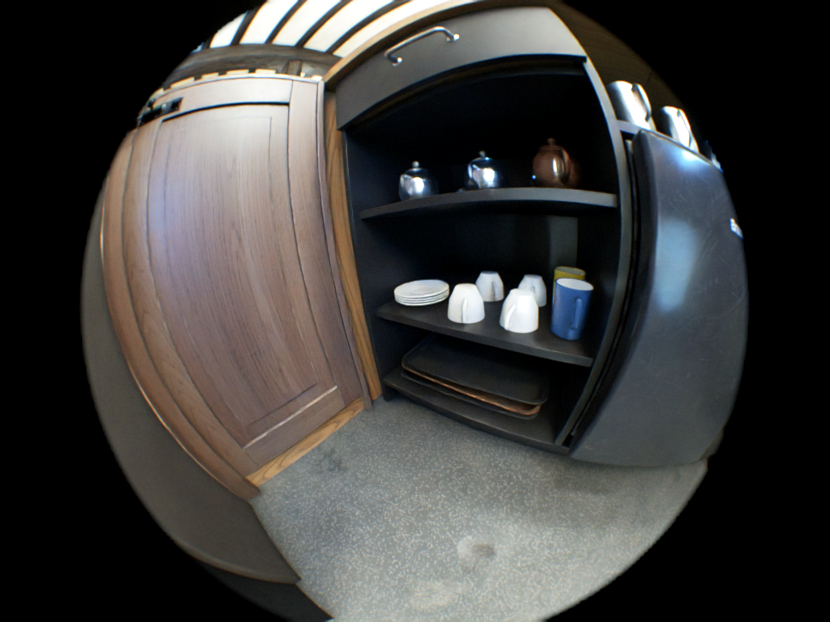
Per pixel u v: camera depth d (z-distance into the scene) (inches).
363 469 16.40
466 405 18.81
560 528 6.85
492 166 13.92
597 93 3.26
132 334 3.49
